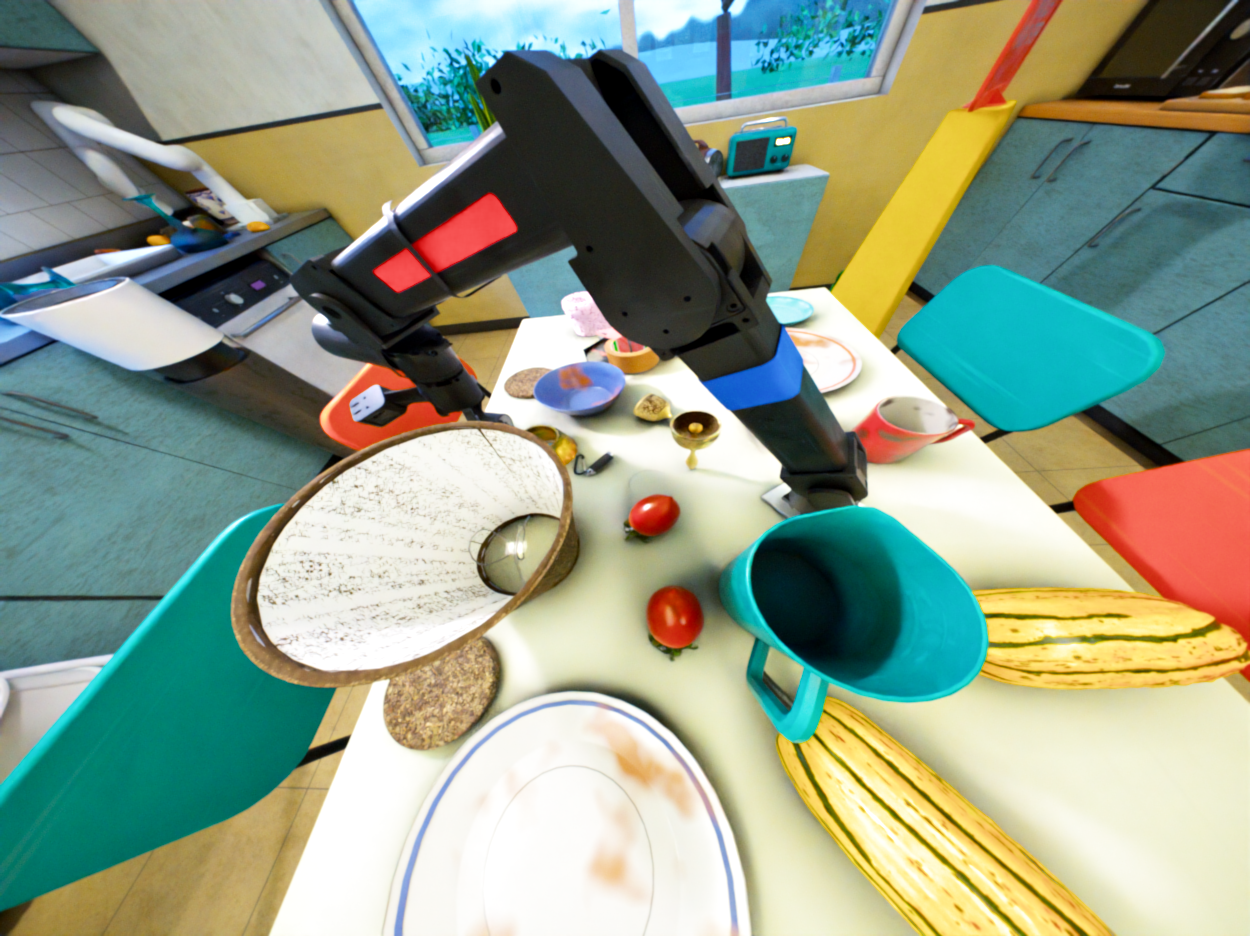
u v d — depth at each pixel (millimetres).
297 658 176
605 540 388
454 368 321
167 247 1100
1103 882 200
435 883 222
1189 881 197
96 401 843
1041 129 1216
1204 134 875
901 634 199
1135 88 1063
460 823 241
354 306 222
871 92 1270
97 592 812
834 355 558
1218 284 881
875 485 397
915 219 730
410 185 1460
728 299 139
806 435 222
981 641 150
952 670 151
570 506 210
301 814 747
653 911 208
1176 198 933
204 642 306
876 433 373
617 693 289
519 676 306
